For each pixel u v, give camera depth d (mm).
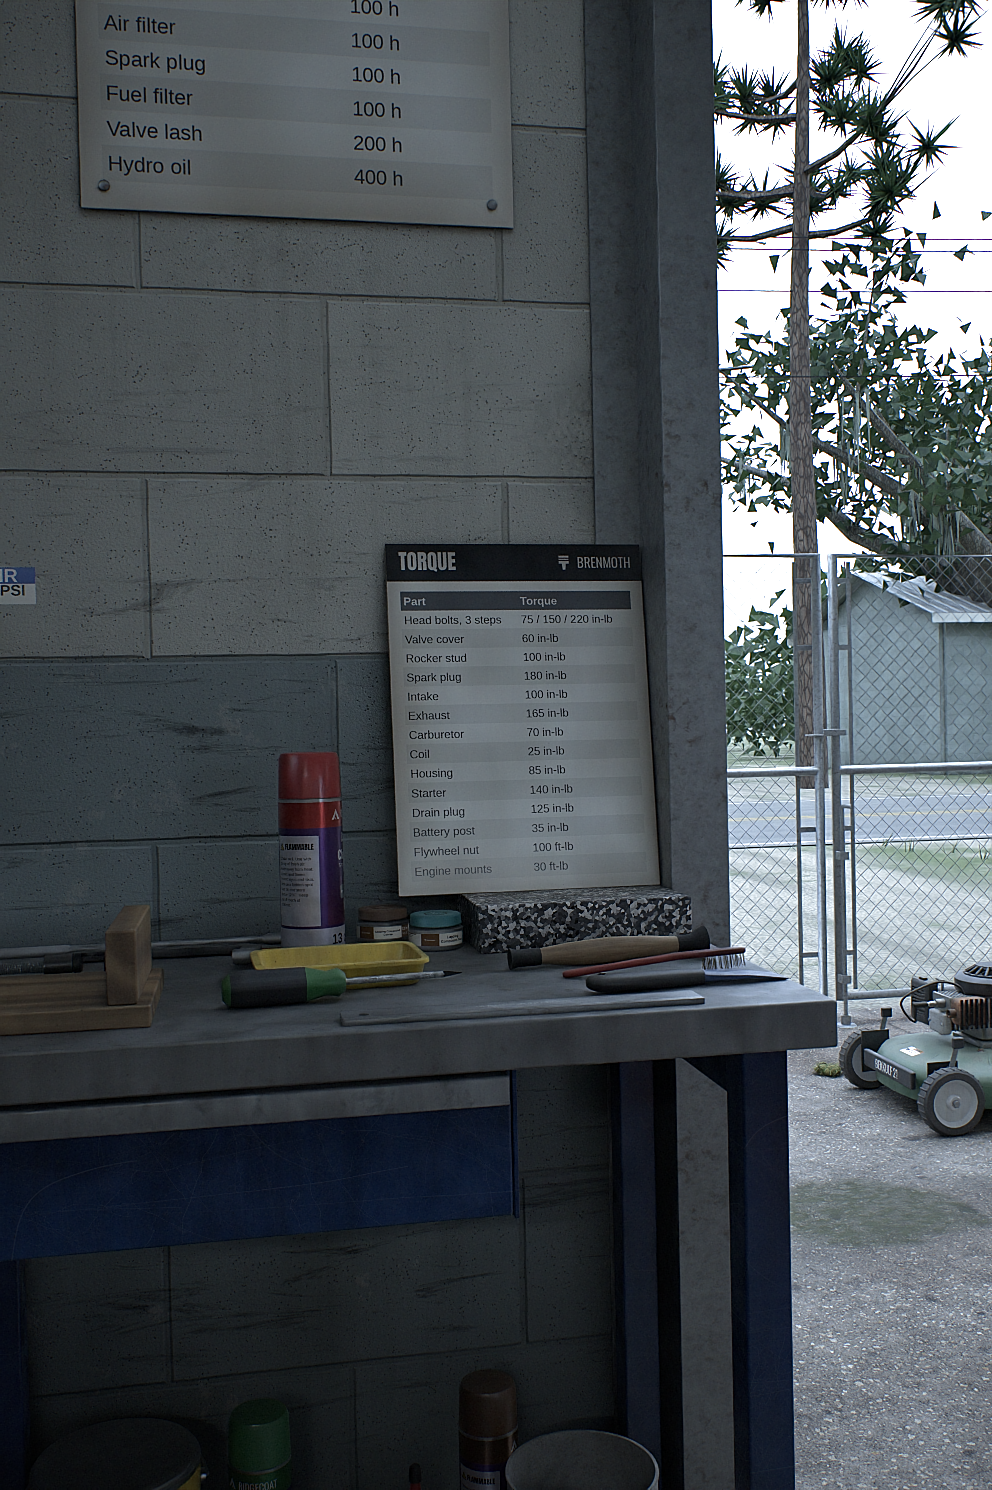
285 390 1539
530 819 1548
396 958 1344
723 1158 1547
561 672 1576
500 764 1549
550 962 1323
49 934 1501
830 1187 3326
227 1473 1547
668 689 1526
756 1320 1174
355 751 1561
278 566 1541
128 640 1511
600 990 1183
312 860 1406
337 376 1550
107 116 1493
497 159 1575
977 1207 3169
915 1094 3846
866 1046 4163
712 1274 1547
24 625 1490
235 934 1539
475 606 1566
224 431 1527
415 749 1533
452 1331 1593
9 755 1490
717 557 1534
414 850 1519
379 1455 1579
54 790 1499
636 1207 1569
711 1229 1546
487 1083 1095
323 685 1553
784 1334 1179
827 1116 3927
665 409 1519
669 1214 1572
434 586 1560
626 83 1602
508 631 1570
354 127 1543
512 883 1535
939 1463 2083
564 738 1567
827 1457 2107
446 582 1564
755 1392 1175
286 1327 1557
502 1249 1603
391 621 1546
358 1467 1575
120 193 1497
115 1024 1090
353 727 1560
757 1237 1173
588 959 1328
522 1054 1091
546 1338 1615
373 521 1560
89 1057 1028
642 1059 1111
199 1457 1413
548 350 1595
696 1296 1544
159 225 1510
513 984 1244
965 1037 4015
